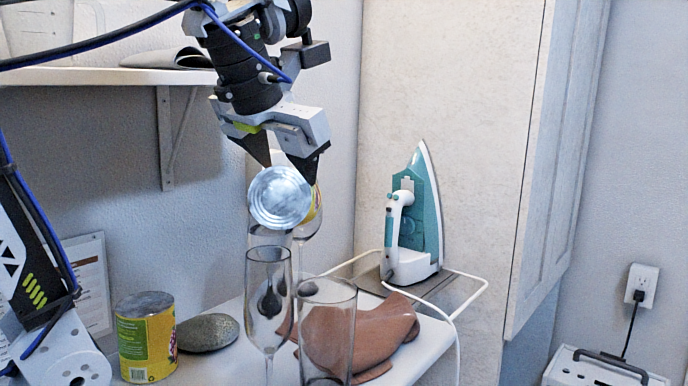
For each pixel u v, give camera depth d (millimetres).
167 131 786
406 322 742
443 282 1017
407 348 745
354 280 1006
